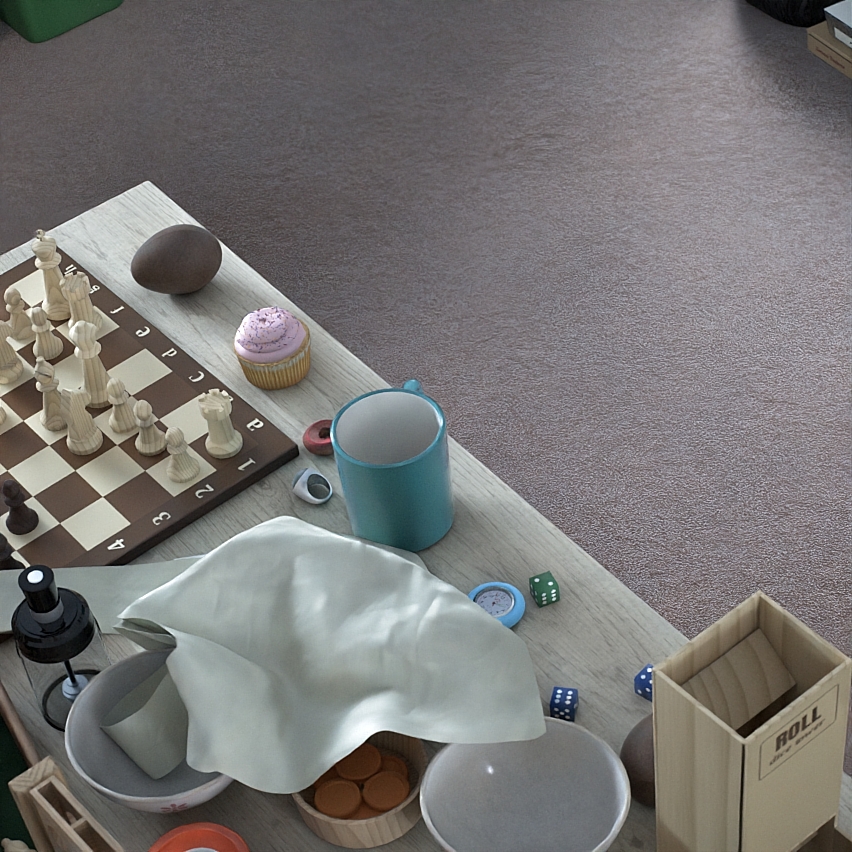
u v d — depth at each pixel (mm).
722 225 2907
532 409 2671
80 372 1649
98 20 3511
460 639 1310
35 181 3172
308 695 1341
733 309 2772
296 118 3216
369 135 3160
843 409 2608
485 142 3114
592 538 2492
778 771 1126
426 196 3030
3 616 1450
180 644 1288
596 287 2835
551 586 1424
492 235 2944
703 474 2551
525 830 1285
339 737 1295
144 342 1668
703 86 3167
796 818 1178
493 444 2631
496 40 3320
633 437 2613
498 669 1299
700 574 2430
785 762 1126
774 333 2728
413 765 1336
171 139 3213
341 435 1464
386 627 1320
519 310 2817
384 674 1316
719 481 2539
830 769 1172
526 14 3370
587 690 1373
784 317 2749
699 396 2654
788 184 2963
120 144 3219
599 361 2724
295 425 1595
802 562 2425
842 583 2393
